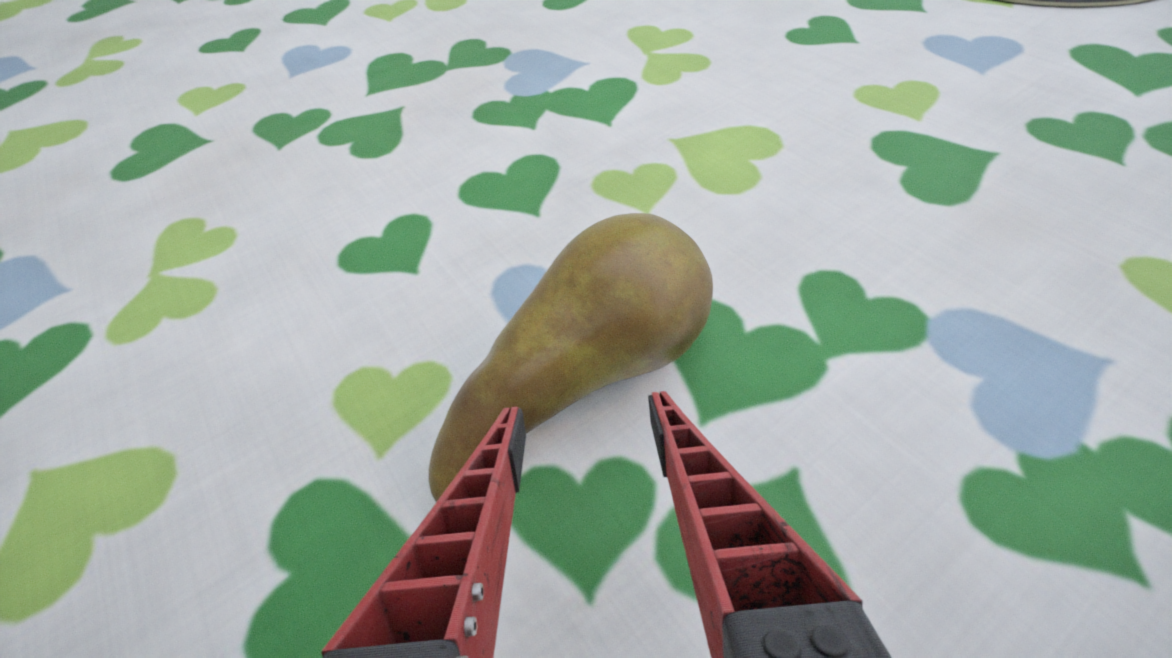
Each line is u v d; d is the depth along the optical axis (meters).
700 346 0.236
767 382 0.222
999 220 0.268
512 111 0.368
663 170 0.315
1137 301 0.232
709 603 0.087
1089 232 0.258
